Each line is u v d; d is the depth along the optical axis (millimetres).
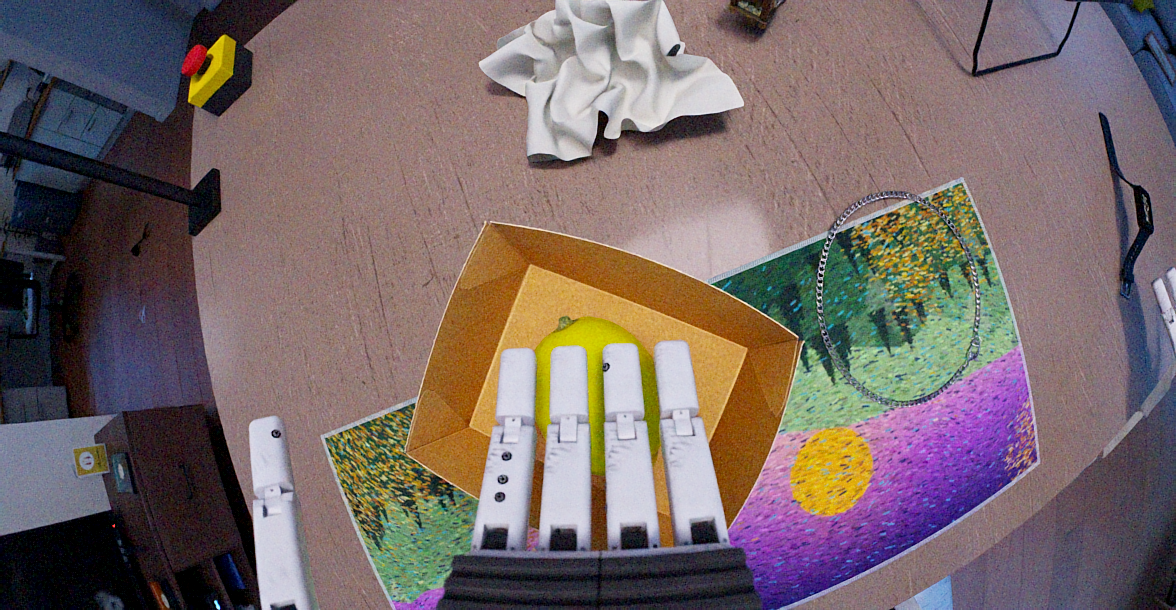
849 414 241
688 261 268
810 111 252
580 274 262
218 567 1135
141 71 1296
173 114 1574
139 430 894
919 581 224
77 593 538
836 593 238
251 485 341
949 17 220
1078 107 185
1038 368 207
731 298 200
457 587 86
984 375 218
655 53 261
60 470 740
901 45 234
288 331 331
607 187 279
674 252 270
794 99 254
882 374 237
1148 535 530
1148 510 554
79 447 777
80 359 1807
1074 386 195
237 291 349
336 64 335
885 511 232
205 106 346
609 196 279
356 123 324
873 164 242
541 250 246
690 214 268
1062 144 195
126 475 823
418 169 308
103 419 1001
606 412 148
